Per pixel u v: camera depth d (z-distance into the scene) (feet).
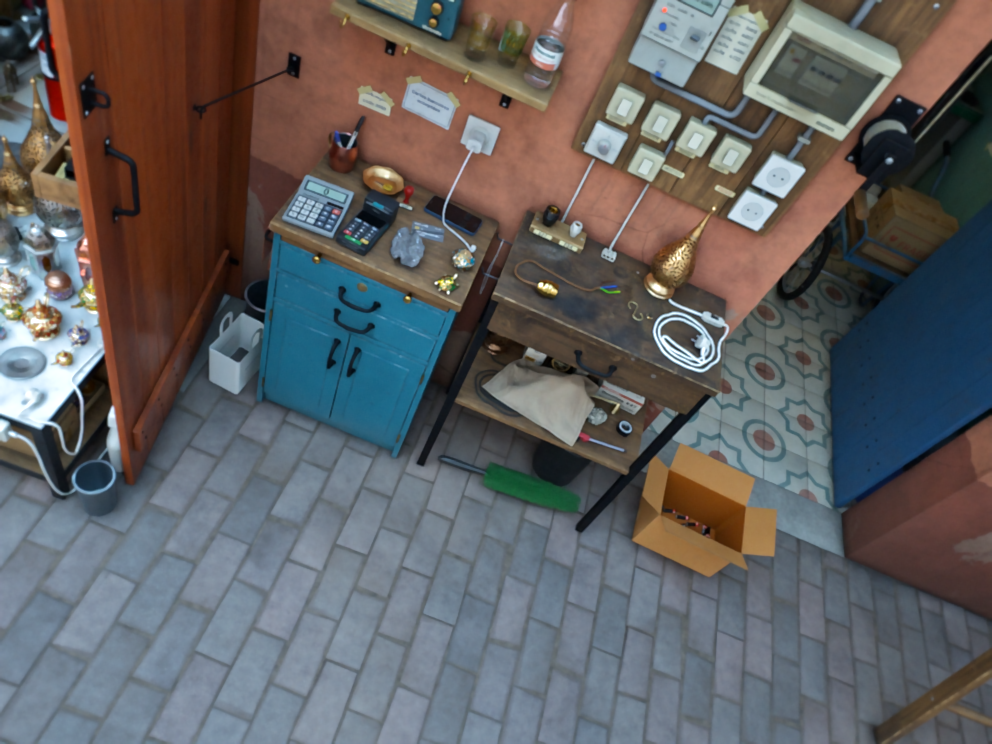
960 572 8.551
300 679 6.136
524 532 7.679
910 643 8.459
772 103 4.871
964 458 7.686
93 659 5.744
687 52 4.843
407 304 5.961
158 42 4.315
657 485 7.700
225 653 6.065
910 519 8.094
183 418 7.196
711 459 8.057
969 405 7.738
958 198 11.494
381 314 6.127
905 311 9.735
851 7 4.600
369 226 5.830
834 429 10.135
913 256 10.294
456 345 7.921
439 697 6.413
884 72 4.559
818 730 7.413
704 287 6.525
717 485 8.002
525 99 5.077
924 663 8.349
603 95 5.425
